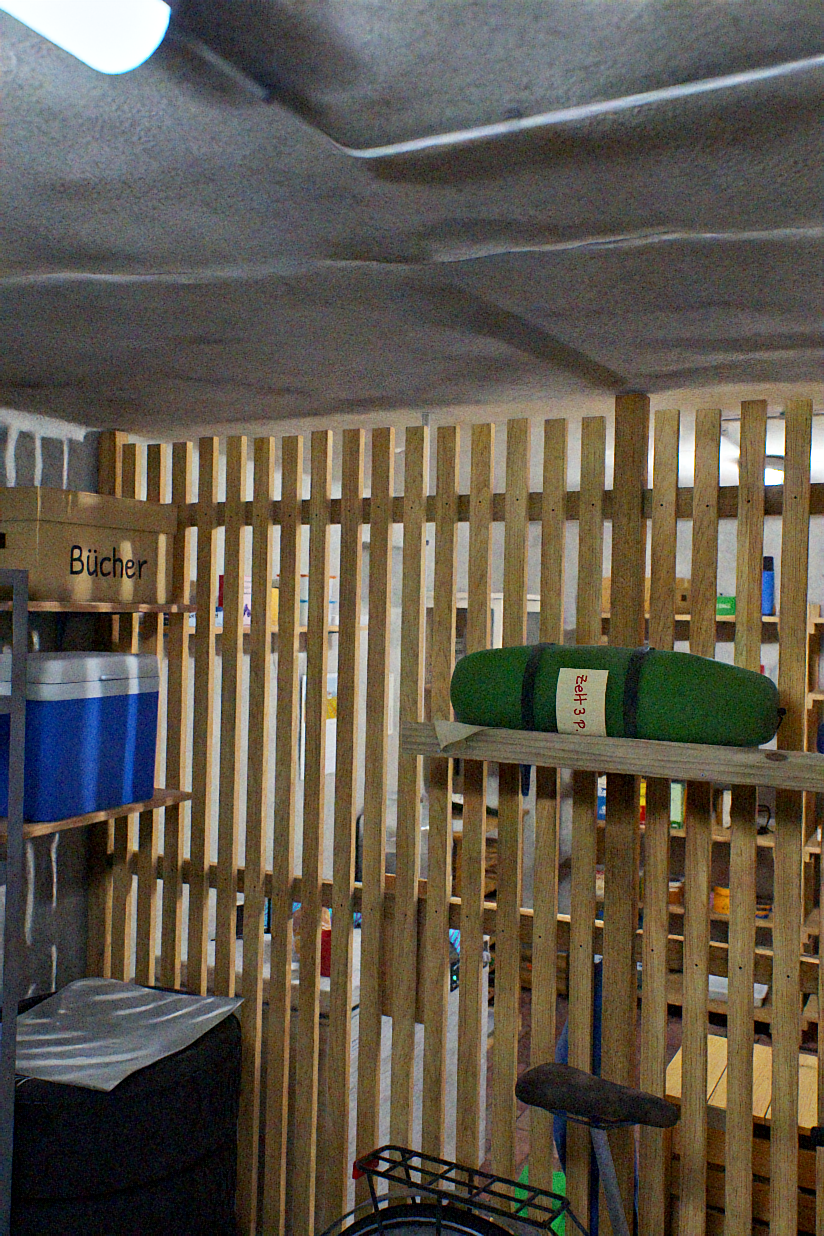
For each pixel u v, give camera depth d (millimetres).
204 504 2677
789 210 1200
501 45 872
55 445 2712
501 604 4278
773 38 852
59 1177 2085
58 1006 2546
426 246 1342
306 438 2911
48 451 2693
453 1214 2002
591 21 834
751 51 873
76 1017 2512
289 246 1363
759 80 886
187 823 3206
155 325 1756
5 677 2297
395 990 2427
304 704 3742
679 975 5107
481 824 2332
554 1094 1895
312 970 2527
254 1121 2602
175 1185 2201
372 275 1464
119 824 2797
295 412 2518
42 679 2254
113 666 2412
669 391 2190
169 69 922
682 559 5185
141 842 2764
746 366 1951
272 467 2601
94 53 751
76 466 2773
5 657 2312
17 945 2054
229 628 2641
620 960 2192
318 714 2523
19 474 2612
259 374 2103
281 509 2573
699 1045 2120
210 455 2669
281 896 2568
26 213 1274
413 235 1308
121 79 943
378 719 2450
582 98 959
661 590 2156
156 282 1520
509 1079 2301
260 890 2598
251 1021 2605
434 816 2384
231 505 2640
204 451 2678
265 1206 2583
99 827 2828
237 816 2646
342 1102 2488
